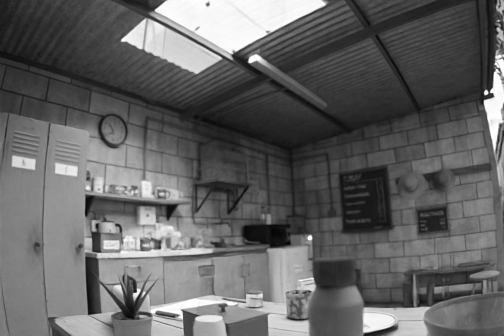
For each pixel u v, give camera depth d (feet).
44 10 5.492
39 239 5.411
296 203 16.042
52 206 5.774
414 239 12.351
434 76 10.394
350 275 1.237
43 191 5.695
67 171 6.171
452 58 9.177
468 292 10.549
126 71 8.443
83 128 7.989
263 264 10.680
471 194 11.163
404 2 6.683
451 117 12.035
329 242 14.672
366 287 13.252
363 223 13.781
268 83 9.616
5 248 4.766
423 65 9.581
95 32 6.586
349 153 14.710
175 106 10.908
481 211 10.808
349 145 14.762
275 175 15.204
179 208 10.307
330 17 7.157
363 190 14.007
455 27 7.491
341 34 7.900
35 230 5.377
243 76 9.526
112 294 1.967
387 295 12.621
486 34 7.697
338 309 1.171
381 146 13.815
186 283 7.956
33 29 5.924
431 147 12.442
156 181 9.742
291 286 11.186
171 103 10.658
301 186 16.009
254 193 13.639
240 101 11.135
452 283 11.043
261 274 10.504
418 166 12.692
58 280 5.554
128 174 8.966
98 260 6.180
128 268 6.714
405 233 12.626
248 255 10.131
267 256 10.931
